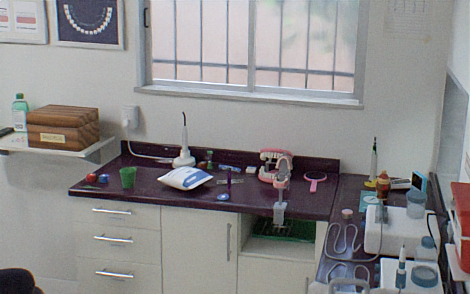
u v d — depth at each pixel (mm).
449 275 1545
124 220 2107
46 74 2490
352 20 2354
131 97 2466
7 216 2685
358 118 2362
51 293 2747
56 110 2331
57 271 2722
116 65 2440
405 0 2226
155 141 2500
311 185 2215
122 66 2437
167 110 2459
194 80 2475
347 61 2397
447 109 2267
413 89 2305
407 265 1560
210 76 2462
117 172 2269
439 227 1899
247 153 2422
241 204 2021
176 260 2120
